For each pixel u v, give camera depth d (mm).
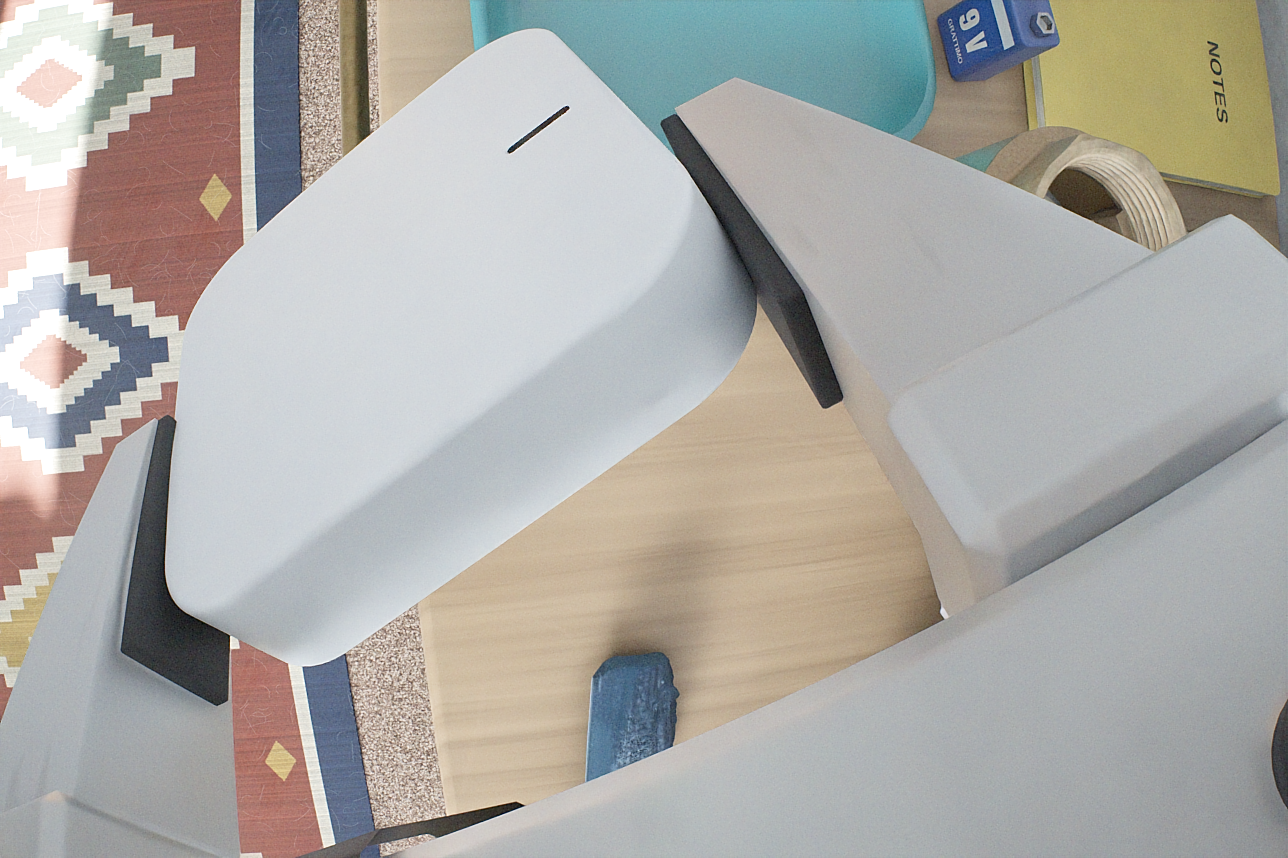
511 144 85
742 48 268
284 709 1024
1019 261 51
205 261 969
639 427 72
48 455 941
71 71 910
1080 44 288
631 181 71
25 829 53
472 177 86
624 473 274
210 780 74
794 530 288
